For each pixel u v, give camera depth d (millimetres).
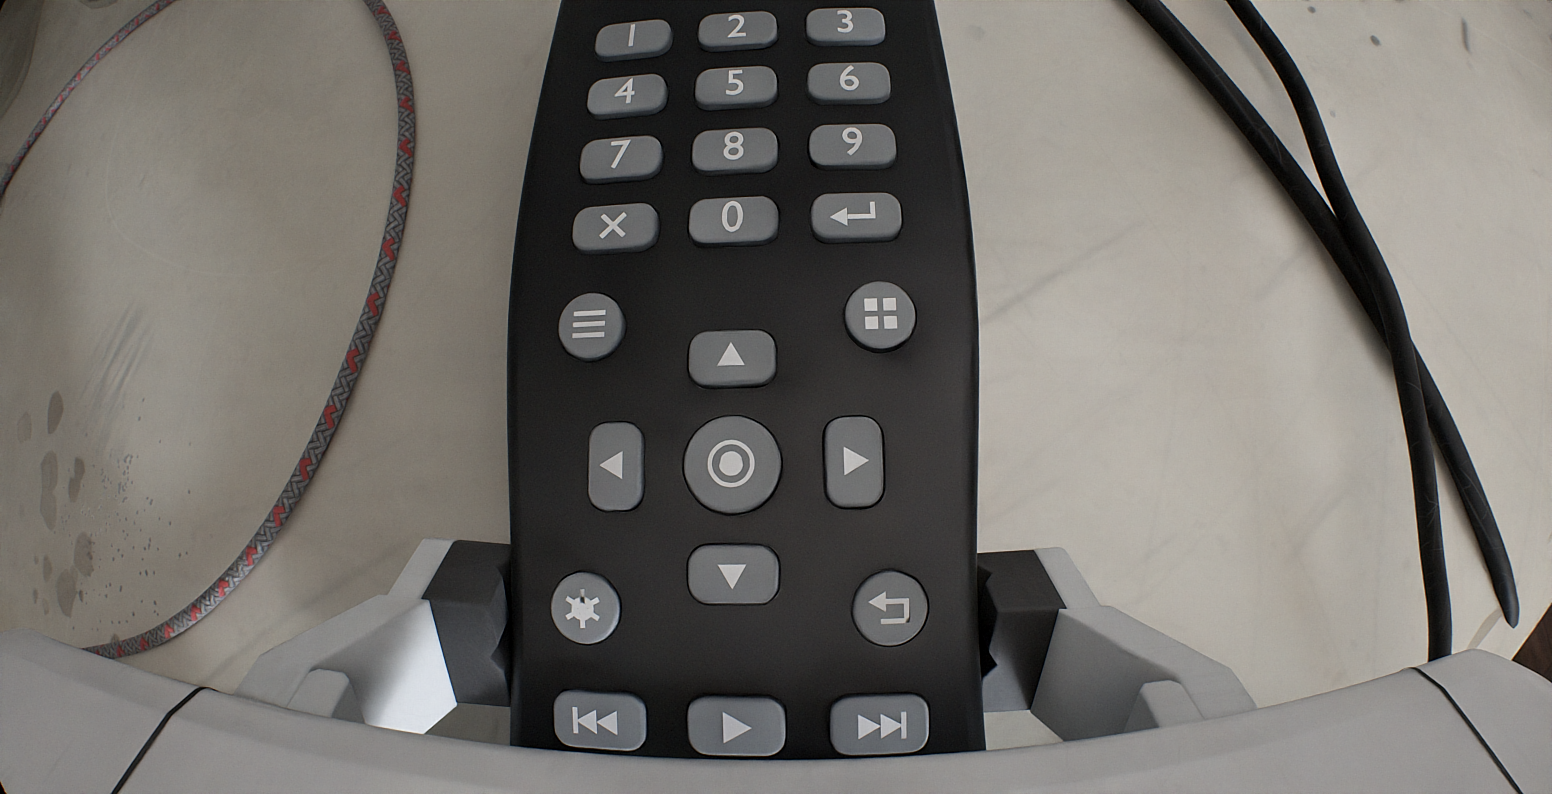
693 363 99
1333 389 124
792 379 100
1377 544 117
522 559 96
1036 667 97
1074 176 134
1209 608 117
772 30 110
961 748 89
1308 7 143
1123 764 57
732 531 96
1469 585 113
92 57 159
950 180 105
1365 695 61
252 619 123
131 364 137
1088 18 142
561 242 105
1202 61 132
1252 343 126
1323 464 121
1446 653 97
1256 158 134
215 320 137
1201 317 128
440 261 136
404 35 150
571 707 91
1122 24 142
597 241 103
